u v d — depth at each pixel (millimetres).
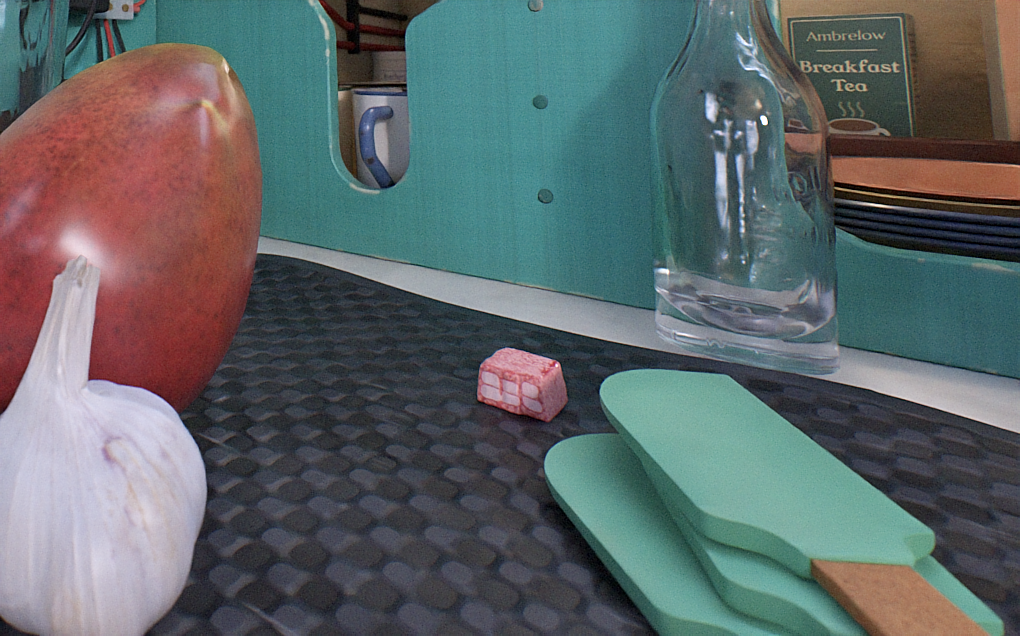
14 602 140
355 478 210
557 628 154
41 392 160
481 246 410
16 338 191
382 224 451
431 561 175
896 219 323
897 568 144
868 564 145
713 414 201
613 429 236
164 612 145
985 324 280
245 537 185
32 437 154
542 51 393
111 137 214
